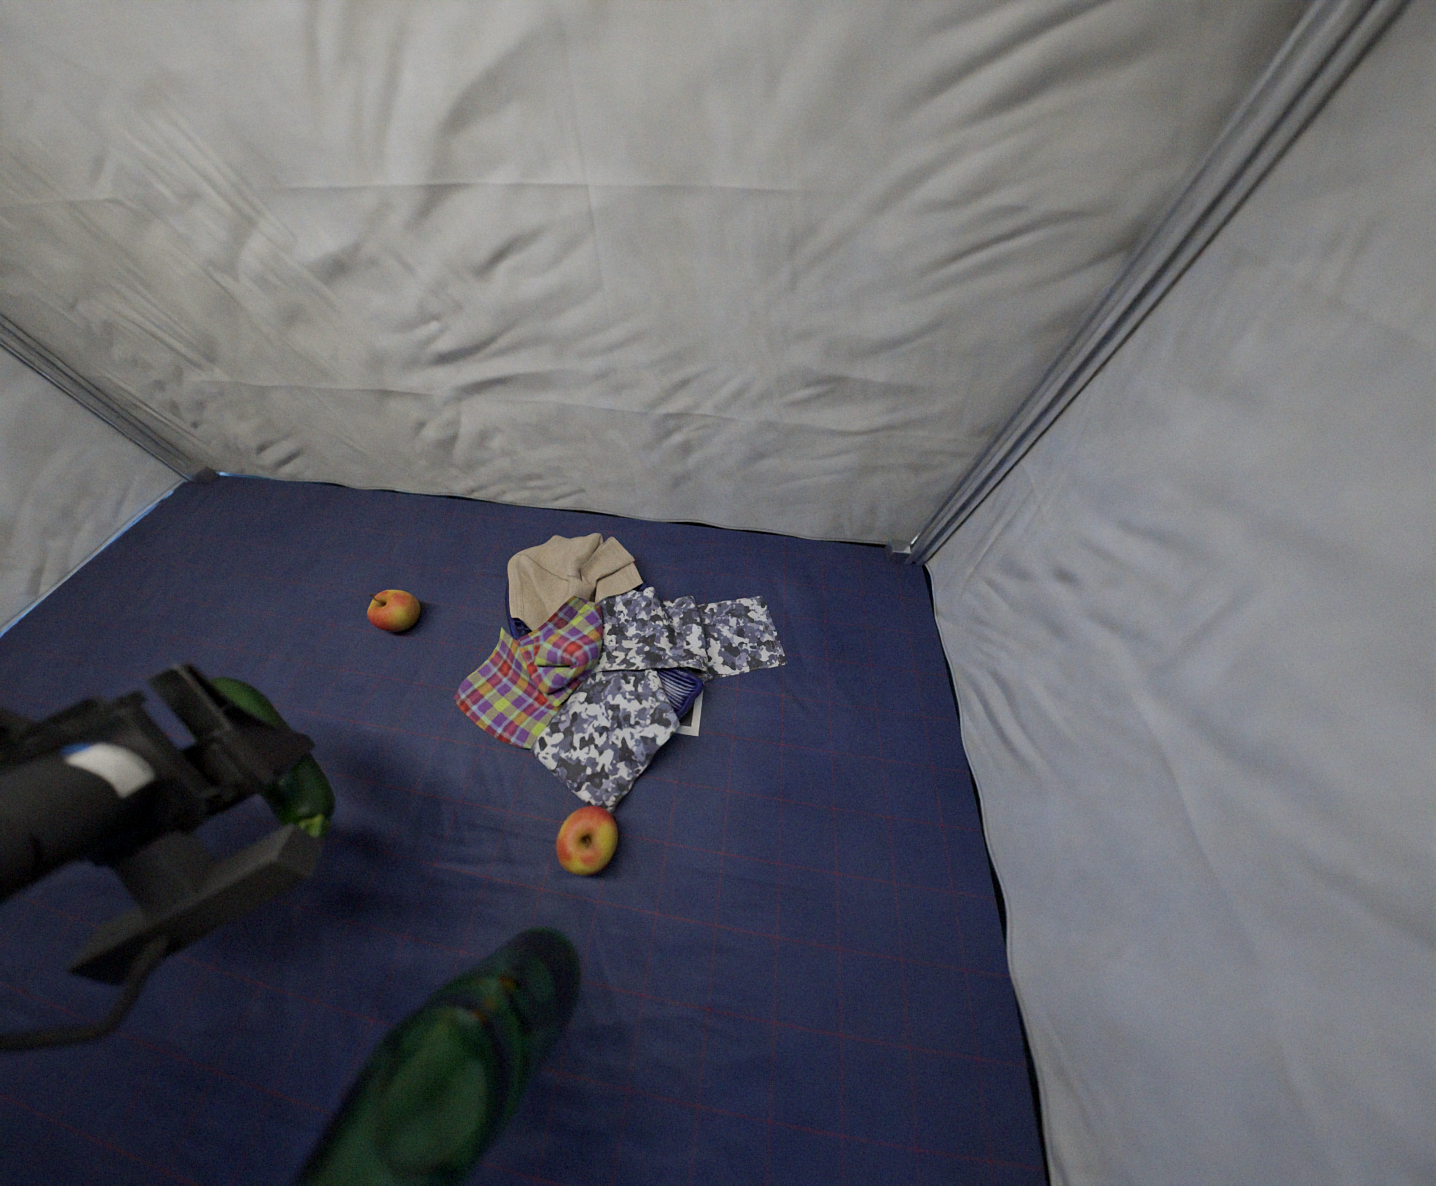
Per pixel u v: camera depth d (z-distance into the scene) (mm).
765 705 466
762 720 456
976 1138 270
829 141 259
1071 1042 265
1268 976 176
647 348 403
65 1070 287
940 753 432
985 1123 275
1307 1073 152
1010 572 403
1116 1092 231
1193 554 240
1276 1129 158
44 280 428
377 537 626
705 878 370
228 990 320
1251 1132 167
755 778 421
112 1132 269
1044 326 329
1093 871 274
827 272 325
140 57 265
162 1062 293
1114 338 298
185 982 322
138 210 355
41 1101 276
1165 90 211
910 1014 312
